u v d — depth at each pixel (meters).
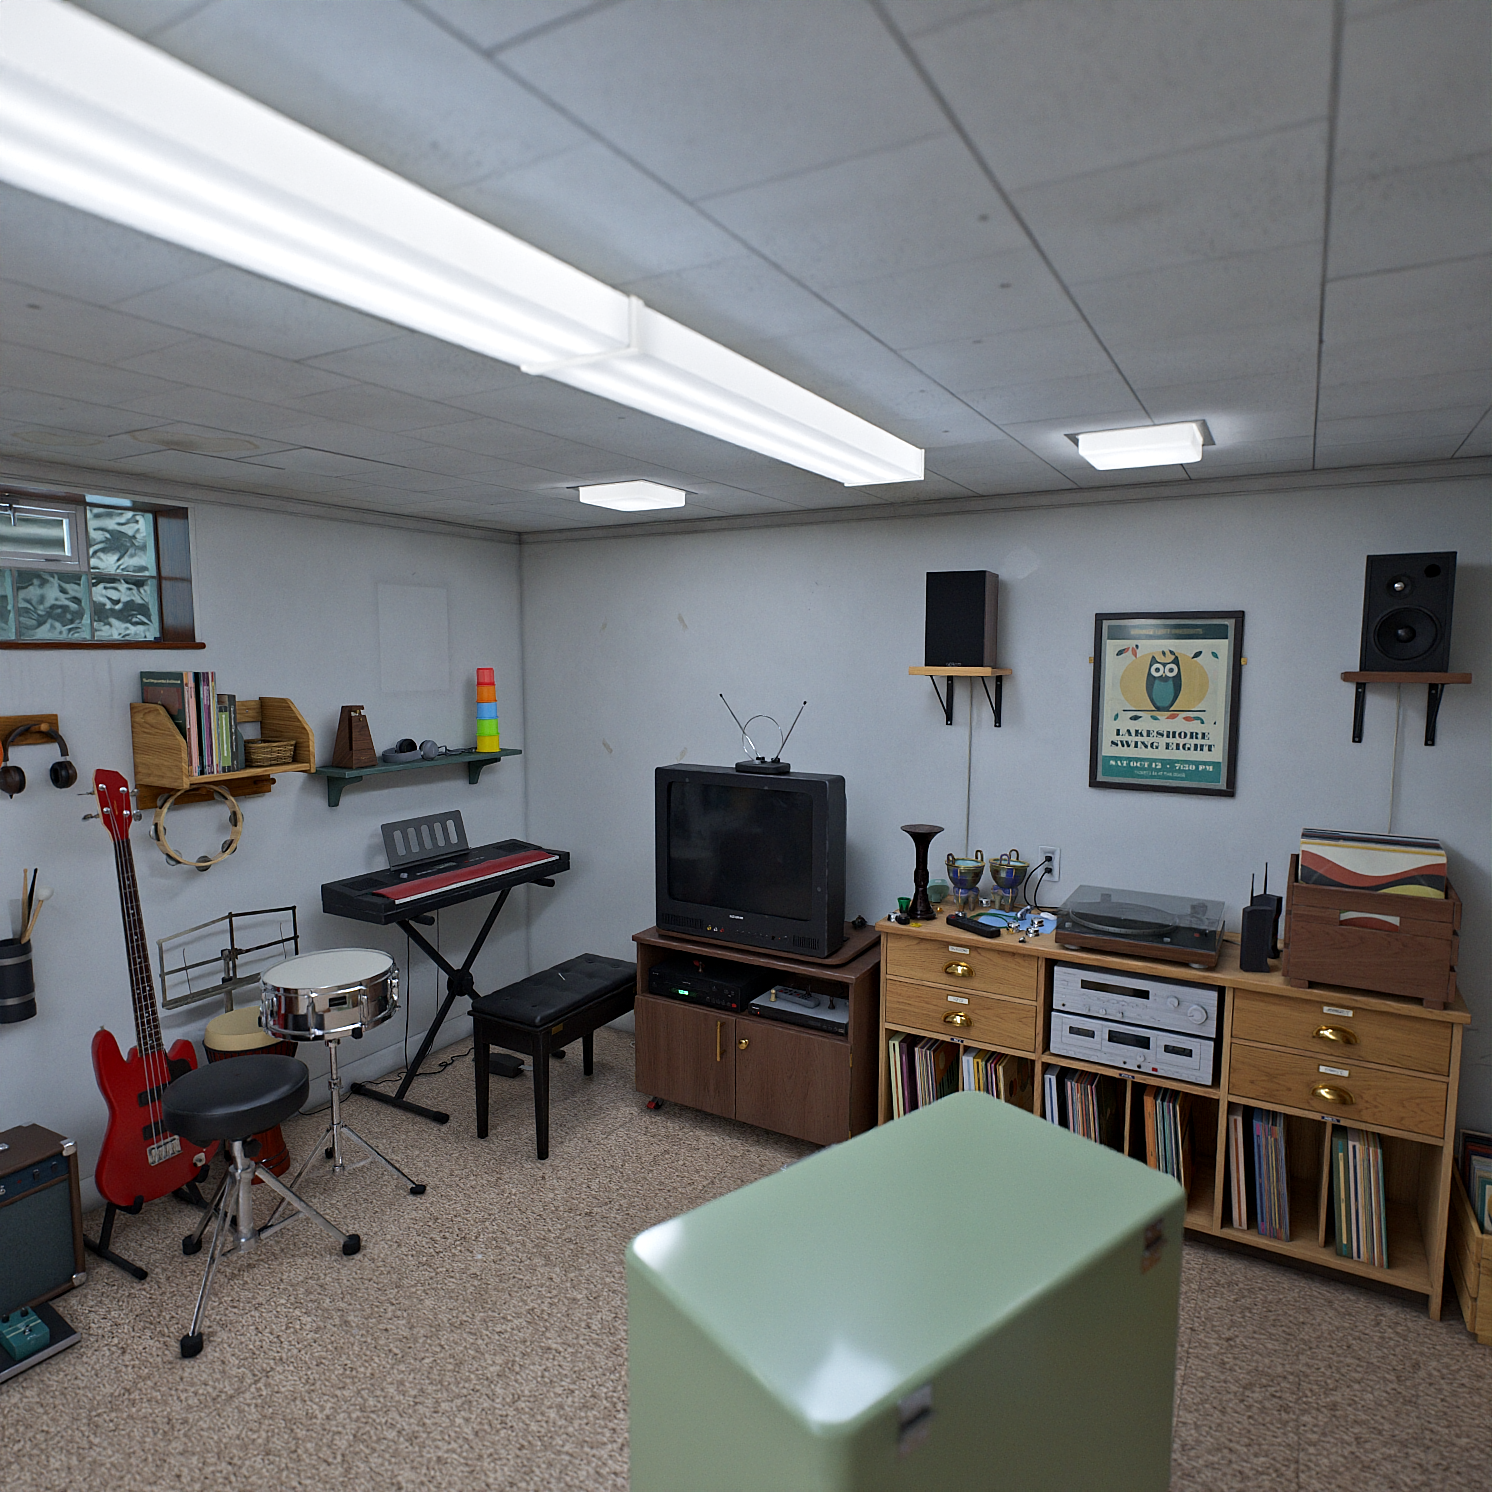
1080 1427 1.271
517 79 0.851
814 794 2.982
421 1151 3.176
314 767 3.125
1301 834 2.659
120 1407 2.104
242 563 3.149
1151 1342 1.378
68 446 2.412
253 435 2.283
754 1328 1.123
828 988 3.474
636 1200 2.896
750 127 0.928
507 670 4.225
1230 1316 2.397
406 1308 2.421
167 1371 2.209
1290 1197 2.774
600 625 4.062
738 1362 1.078
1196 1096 2.998
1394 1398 2.135
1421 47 0.804
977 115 0.907
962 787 3.328
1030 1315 1.169
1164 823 3.009
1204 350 1.621
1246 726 2.871
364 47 0.806
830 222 1.134
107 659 2.808
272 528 3.233
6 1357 2.212
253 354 1.652
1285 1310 2.419
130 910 2.645
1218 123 0.921
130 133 0.810
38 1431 2.040
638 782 4.033
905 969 3.019
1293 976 2.457
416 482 2.928
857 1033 3.030
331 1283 2.516
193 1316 2.391
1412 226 1.143
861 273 1.288
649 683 3.960
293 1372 2.207
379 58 0.821
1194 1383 2.178
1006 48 0.806
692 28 0.780
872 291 1.355
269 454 2.491
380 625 3.632
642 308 1.398
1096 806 3.108
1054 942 2.831
